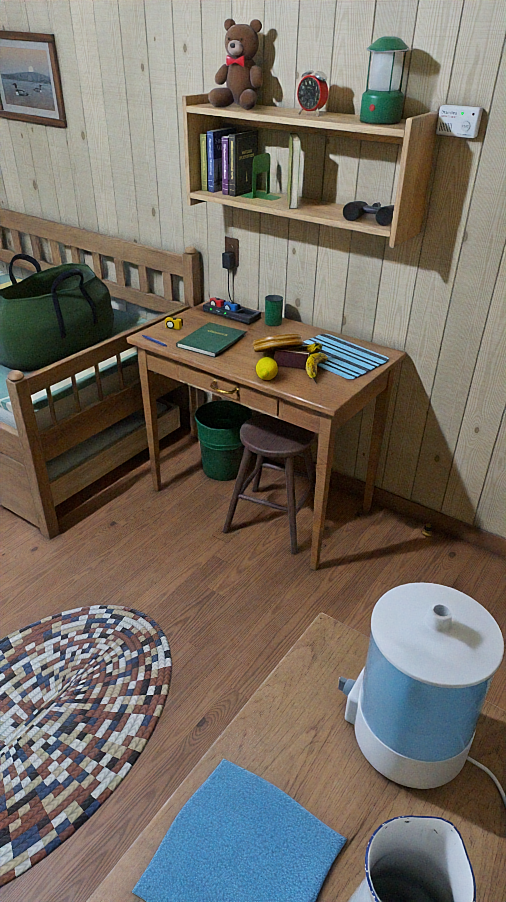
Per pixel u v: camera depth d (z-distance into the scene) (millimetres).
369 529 2680
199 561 2506
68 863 1622
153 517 2721
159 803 1743
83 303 2626
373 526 2697
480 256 2086
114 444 2838
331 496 2861
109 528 2659
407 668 785
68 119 2863
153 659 2116
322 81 2012
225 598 2349
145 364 2494
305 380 2176
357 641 1117
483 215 2024
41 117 2928
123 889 802
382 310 2380
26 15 2737
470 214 2045
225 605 2321
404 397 2496
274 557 2531
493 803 895
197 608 2307
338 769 929
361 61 2031
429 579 2447
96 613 2274
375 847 655
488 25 1798
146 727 1917
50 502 2519
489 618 852
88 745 1869
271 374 2130
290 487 2434
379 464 2721
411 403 2489
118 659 2114
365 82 2052
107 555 2526
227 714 1962
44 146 3029
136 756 1845
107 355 2518
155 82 2510
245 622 2258
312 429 2145
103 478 2945
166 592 2369
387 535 2650
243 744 957
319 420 2109
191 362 2293
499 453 2368
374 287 2356
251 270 2649
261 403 2224
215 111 2173
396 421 2569
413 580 2441
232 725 982
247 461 2472
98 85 2680
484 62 1842
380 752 896
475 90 1885
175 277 2919
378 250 2281
